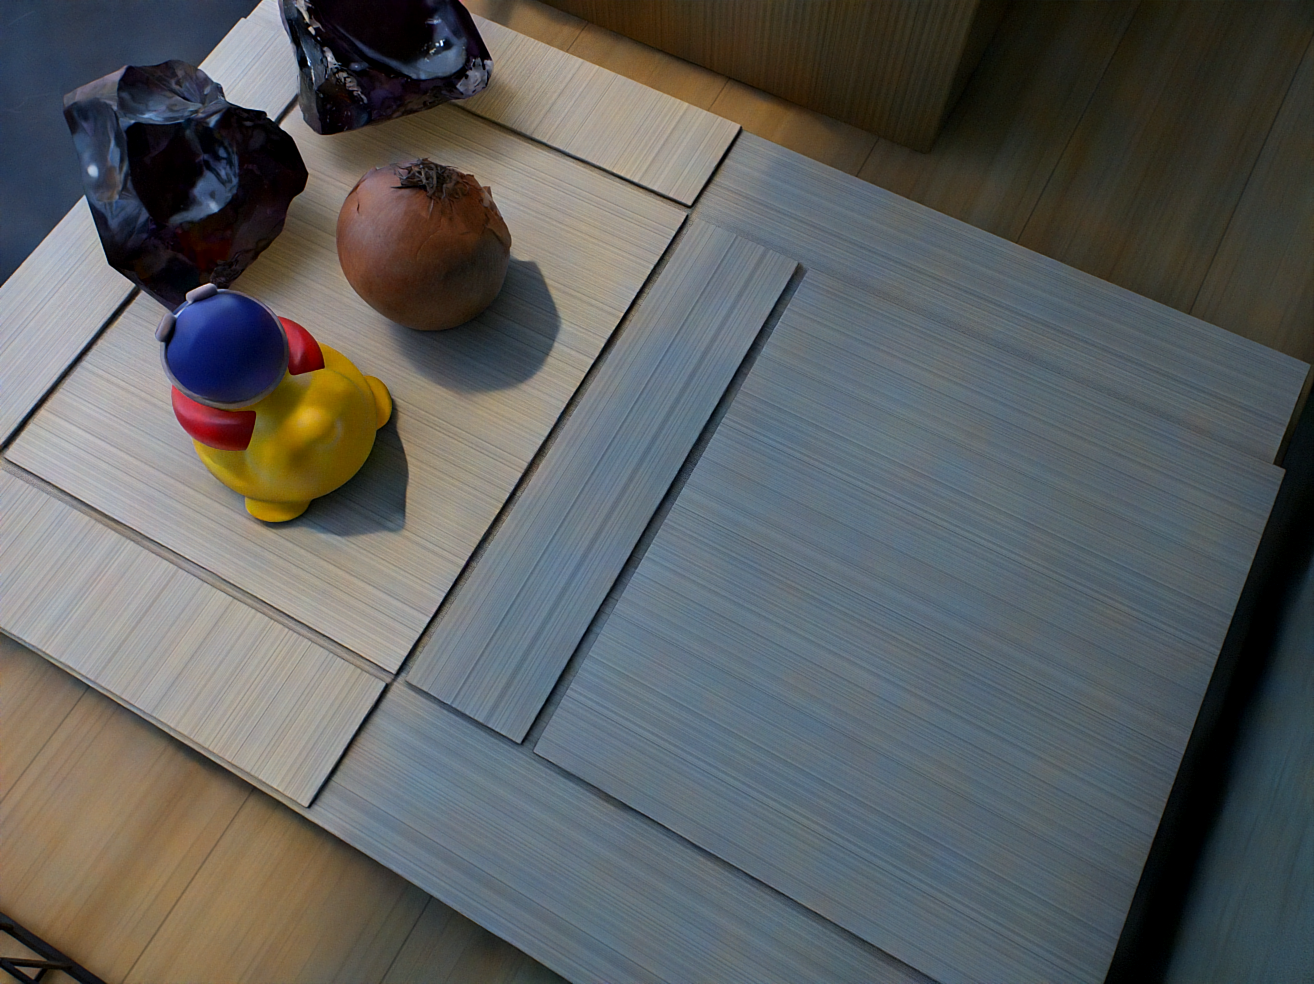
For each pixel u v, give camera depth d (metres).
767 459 0.464
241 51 0.556
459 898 0.402
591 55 0.590
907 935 0.391
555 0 0.597
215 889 0.431
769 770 0.414
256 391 0.411
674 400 0.476
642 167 0.524
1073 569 0.442
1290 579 0.462
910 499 0.455
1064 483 0.457
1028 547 0.446
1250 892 0.365
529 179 0.523
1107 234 0.539
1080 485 0.456
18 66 0.875
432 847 0.409
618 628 0.437
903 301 0.496
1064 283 0.498
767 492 0.458
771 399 0.475
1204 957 0.374
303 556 0.451
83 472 0.468
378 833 0.412
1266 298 0.523
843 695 0.425
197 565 0.454
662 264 0.506
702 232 0.509
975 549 0.446
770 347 0.485
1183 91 0.571
